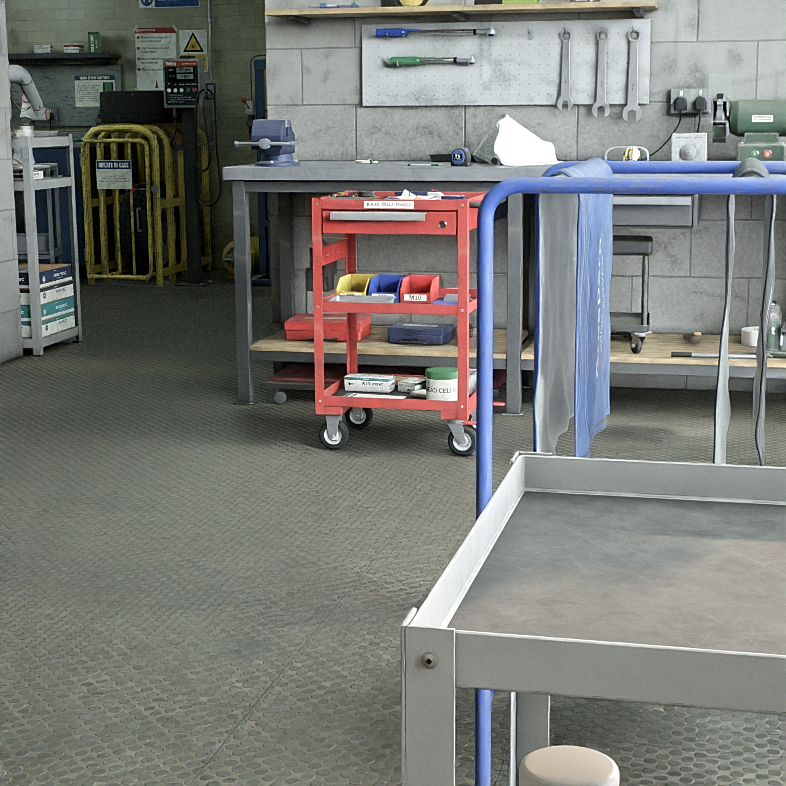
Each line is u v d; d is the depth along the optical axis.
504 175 5.139
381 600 3.341
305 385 5.530
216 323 7.663
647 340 5.569
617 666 0.785
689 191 2.083
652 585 0.969
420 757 0.820
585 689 0.792
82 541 3.815
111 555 3.693
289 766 2.502
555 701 2.767
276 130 5.345
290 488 4.330
